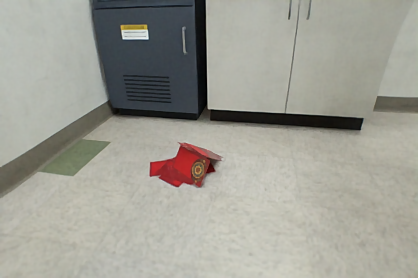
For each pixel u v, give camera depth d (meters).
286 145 1.237
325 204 0.868
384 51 1.113
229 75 1.304
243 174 1.028
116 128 1.442
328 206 0.859
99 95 1.478
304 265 0.664
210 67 1.305
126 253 0.707
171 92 1.428
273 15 1.138
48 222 0.810
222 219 0.814
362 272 0.643
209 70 1.313
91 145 1.268
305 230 0.770
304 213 0.833
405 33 1.402
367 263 0.665
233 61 1.268
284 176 1.013
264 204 0.873
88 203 0.891
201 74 1.464
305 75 1.231
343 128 1.386
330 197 0.899
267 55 1.223
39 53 1.043
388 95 1.562
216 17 1.190
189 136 1.339
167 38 1.293
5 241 0.753
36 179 1.019
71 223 0.807
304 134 1.339
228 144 1.254
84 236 0.760
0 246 0.740
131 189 0.956
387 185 0.950
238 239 0.744
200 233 0.766
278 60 1.224
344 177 1.001
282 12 1.125
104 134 1.376
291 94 1.287
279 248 0.714
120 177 1.025
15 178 0.978
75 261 0.683
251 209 0.852
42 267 0.670
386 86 1.541
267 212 0.839
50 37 1.091
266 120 1.465
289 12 1.091
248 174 1.028
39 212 0.851
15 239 0.756
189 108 1.452
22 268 0.673
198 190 0.943
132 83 1.451
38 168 1.078
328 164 1.085
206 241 0.740
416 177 0.993
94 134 1.378
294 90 1.275
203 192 0.932
